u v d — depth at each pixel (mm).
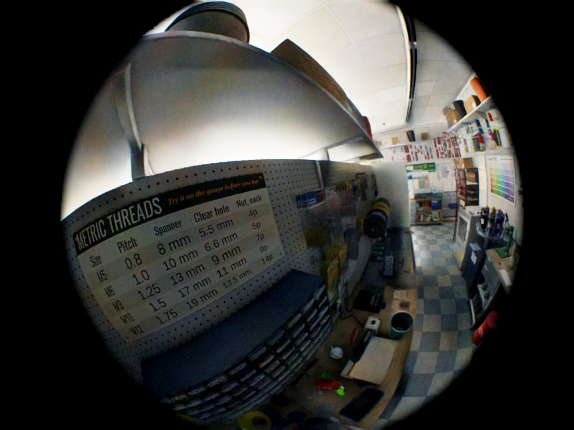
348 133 562
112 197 114
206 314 261
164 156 274
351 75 1063
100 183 112
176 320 192
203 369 124
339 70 986
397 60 563
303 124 406
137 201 165
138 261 157
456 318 499
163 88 81
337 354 510
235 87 164
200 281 264
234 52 86
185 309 219
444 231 2292
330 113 347
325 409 100
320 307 414
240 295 346
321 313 416
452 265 1290
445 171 2412
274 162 469
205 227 290
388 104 1726
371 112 2160
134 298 125
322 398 260
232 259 337
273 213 459
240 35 104
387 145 3423
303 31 427
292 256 517
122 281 111
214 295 285
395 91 1245
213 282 289
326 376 385
